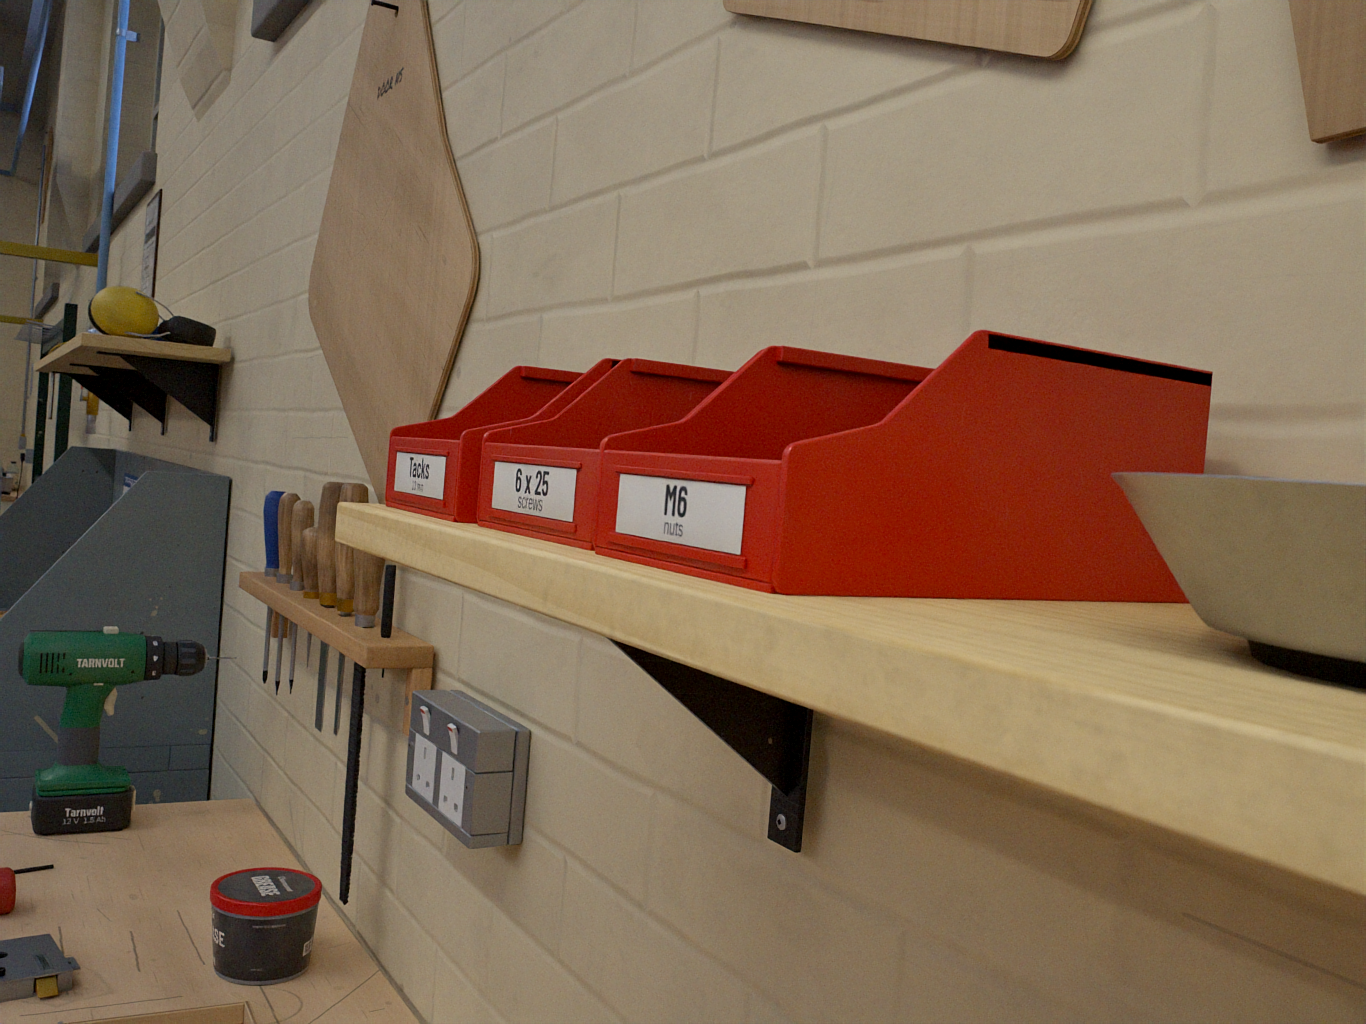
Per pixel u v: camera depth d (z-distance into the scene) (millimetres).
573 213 872
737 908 646
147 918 1199
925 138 553
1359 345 374
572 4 895
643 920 730
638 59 800
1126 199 455
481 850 950
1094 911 448
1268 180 404
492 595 417
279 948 1075
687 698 558
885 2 569
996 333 338
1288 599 215
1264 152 406
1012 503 345
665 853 713
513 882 895
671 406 531
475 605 990
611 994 759
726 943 653
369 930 1180
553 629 861
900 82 571
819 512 310
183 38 2270
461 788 881
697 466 340
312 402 1484
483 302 1013
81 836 1418
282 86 1747
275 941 1072
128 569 1816
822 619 262
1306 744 166
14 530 3042
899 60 572
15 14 8406
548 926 841
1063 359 352
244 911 1062
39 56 5710
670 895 705
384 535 523
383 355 1215
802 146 636
